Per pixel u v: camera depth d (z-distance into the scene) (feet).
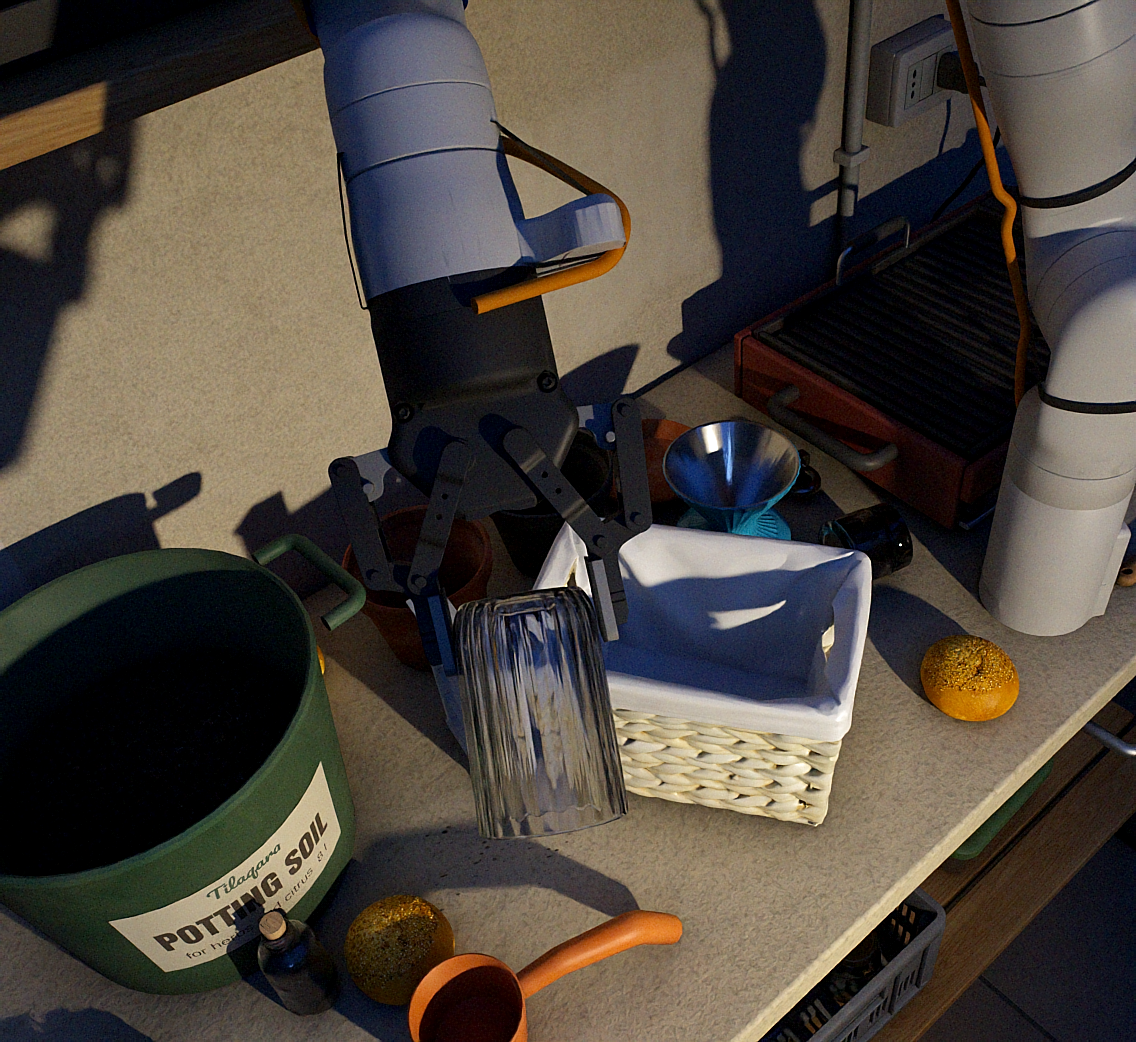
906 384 3.364
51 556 2.821
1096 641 2.962
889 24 3.857
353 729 3.016
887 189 4.339
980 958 4.482
